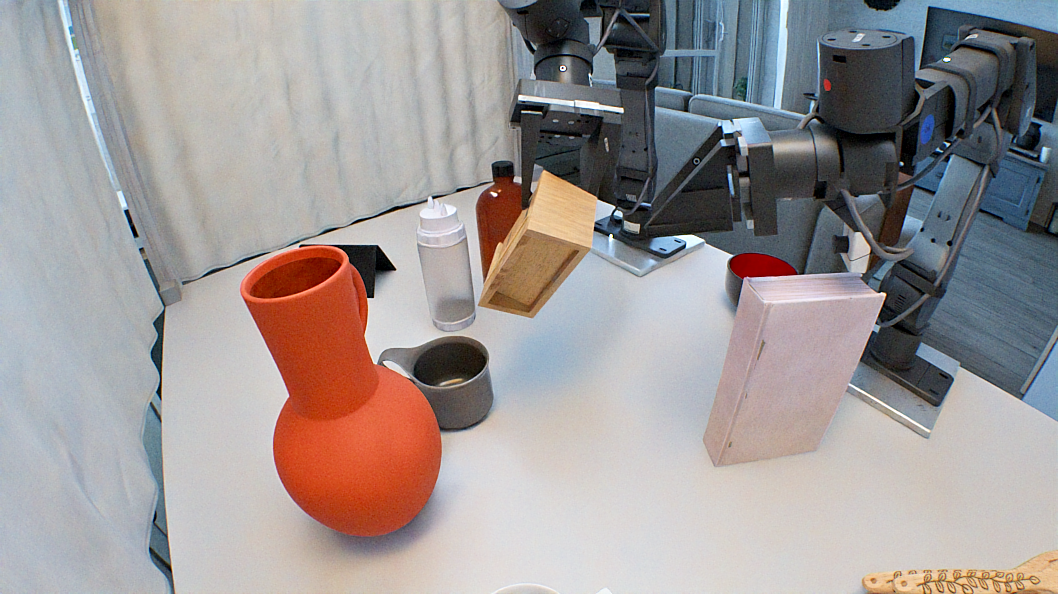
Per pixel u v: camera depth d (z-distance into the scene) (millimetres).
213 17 715
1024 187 2423
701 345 628
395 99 1025
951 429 440
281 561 388
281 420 355
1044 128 2343
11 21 319
